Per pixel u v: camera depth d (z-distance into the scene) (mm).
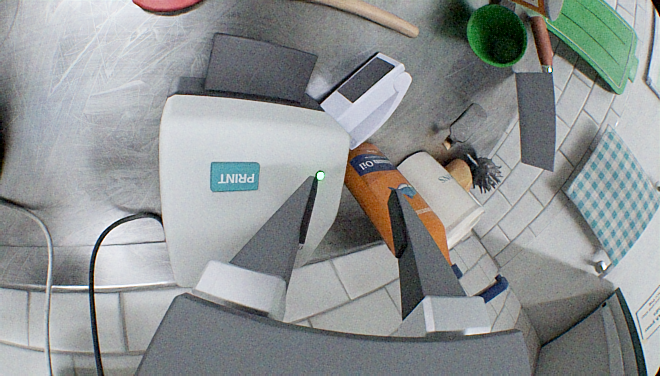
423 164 333
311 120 143
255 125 116
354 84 192
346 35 167
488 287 141
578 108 269
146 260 228
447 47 211
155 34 108
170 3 92
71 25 66
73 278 160
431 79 243
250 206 128
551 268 364
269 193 131
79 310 148
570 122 302
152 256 235
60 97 93
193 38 124
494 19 173
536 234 418
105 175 159
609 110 171
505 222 512
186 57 132
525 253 448
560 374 152
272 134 121
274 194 133
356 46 179
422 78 236
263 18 134
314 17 146
